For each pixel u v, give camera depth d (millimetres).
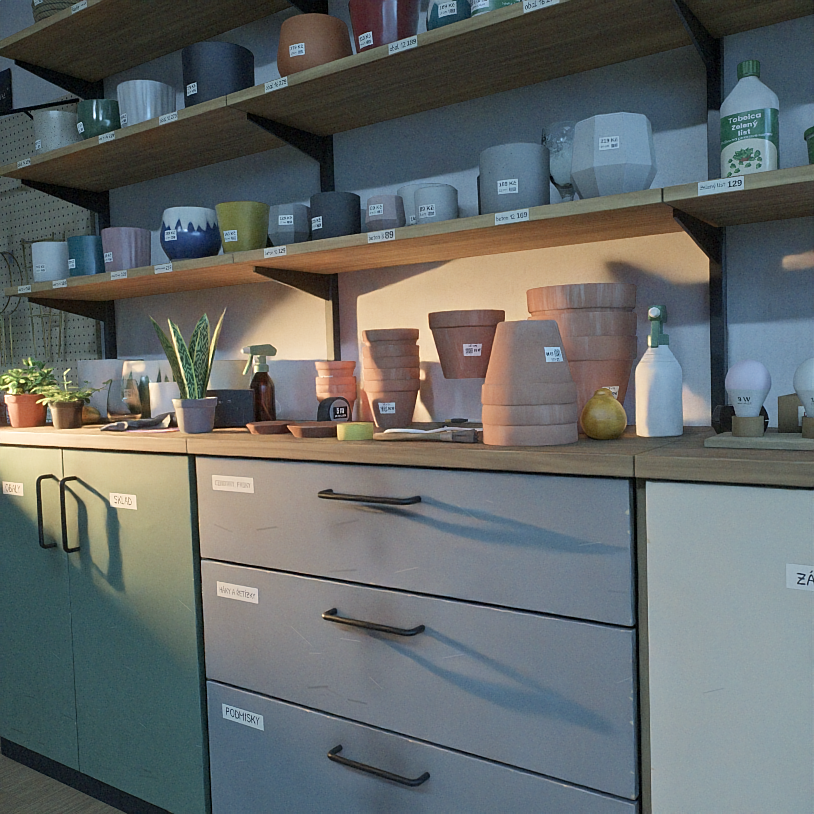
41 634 1916
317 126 1802
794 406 1230
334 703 1394
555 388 1204
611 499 1086
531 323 1220
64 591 1849
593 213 1221
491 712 1213
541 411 1200
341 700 1384
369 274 1868
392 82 1538
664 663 1057
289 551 1434
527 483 1156
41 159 2025
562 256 1593
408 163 1788
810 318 1347
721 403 1408
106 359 2186
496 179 1327
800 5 1256
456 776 1257
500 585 1192
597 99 1534
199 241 1789
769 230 1375
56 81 2269
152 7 1893
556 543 1136
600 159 1228
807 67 1328
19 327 2687
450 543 1238
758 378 1098
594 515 1101
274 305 2046
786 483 949
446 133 1728
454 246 1517
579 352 1334
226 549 1528
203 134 1834
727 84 1400
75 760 1864
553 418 1204
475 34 1326
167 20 1966
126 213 2364
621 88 1506
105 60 2203
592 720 1120
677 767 1056
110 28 2001
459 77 1523
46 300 2245
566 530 1126
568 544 1125
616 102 1513
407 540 1284
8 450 1952
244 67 1774
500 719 1205
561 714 1147
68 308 2300
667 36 1360
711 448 1098
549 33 1332
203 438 1539
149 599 1672
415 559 1277
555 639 1146
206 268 1721
